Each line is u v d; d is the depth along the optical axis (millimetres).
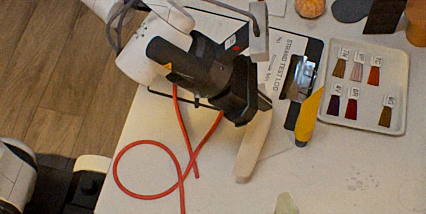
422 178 1192
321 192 1181
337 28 1366
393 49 1314
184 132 1235
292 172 1202
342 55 1319
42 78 2250
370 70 1305
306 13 1343
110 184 1191
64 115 2176
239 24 1365
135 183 1192
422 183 1187
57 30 2354
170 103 1276
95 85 2234
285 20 1376
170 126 1251
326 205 1168
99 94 2216
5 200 1324
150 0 912
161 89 1287
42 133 2142
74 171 1918
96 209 1167
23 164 1374
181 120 1249
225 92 1000
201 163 1212
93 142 2125
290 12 1387
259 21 902
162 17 902
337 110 1255
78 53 2301
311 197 1176
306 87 1272
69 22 2371
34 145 2119
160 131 1246
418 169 1201
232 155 1220
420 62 1323
